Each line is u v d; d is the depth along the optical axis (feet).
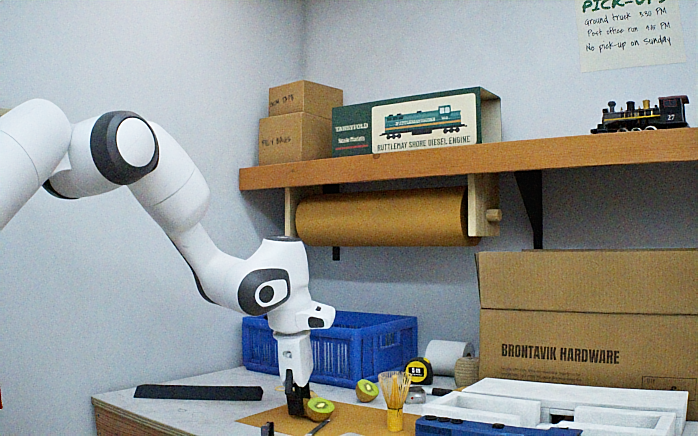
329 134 5.858
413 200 4.858
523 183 4.722
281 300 3.581
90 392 4.337
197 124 5.333
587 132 4.774
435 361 5.108
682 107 3.776
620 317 3.700
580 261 3.837
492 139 4.985
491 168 4.209
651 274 3.567
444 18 5.557
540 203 4.984
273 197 6.141
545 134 4.986
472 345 5.192
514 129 5.149
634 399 3.279
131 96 4.743
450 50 5.518
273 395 4.545
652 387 3.547
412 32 5.758
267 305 3.516
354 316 5.898
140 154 2.559
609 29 4.649
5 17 3.754
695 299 3.408
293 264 3.679
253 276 3.470
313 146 5.641
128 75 4.713
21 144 2.209
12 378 3.790
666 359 3.506
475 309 5.325
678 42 4.310
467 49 5.417
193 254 3.578
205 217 5.398
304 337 3.828
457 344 5.106
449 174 4.401
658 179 4.429
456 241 4.710
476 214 4.521
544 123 4.992
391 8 5.903
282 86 5.769
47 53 4.082
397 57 5.852
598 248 4.706
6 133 2.188
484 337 4.255
